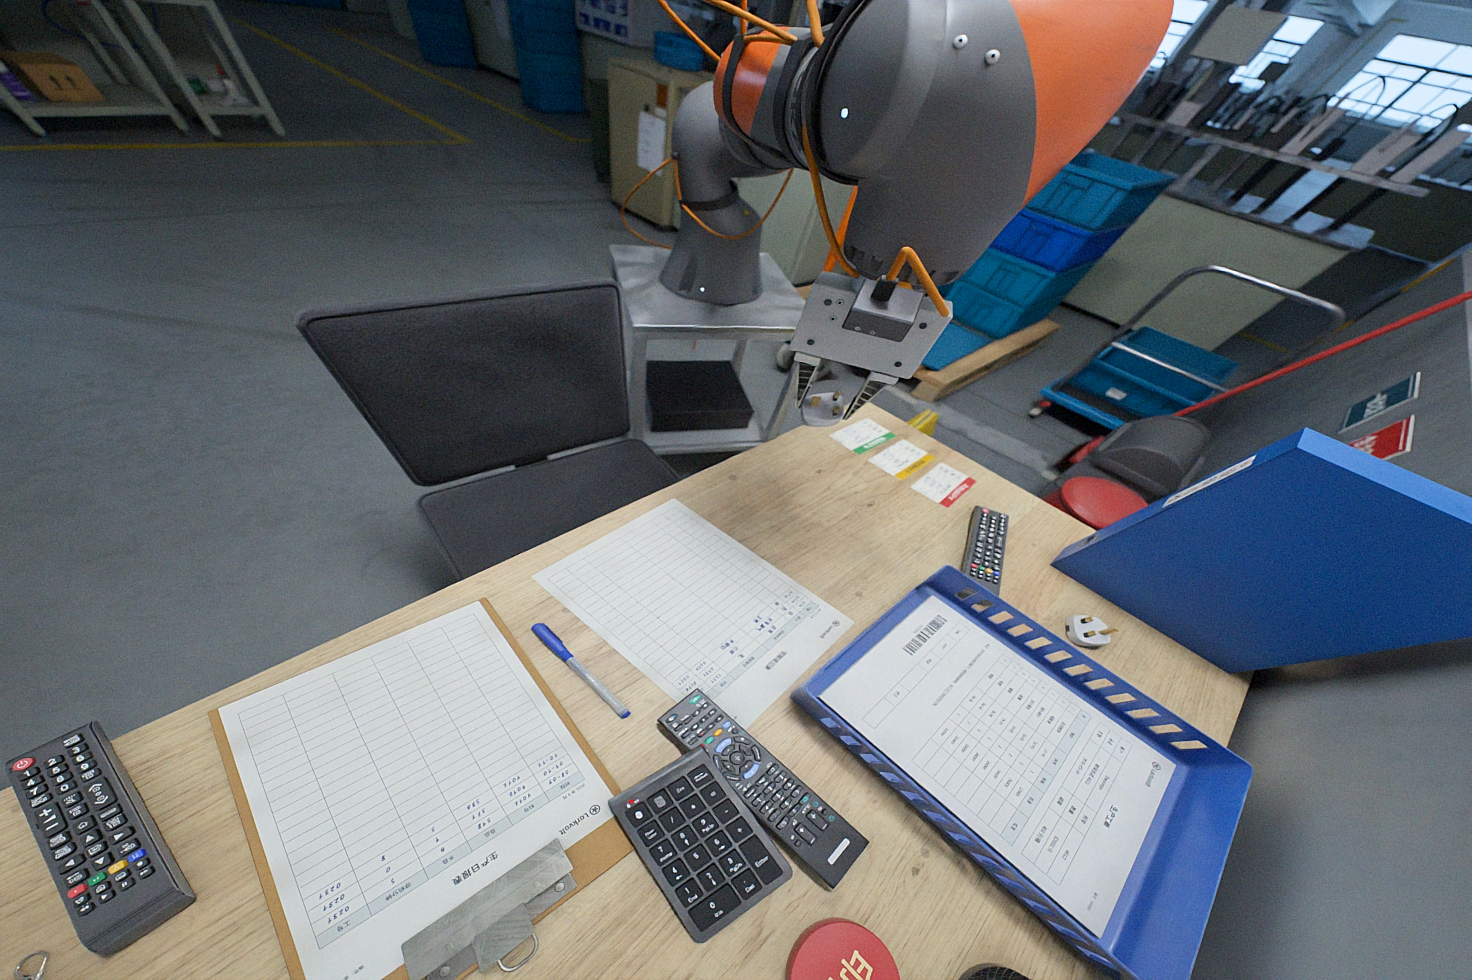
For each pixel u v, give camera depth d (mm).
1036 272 2118
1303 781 452
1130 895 422
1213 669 601
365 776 400
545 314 752
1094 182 1821
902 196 313
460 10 5004
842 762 464
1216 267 1531
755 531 641
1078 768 481
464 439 863
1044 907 407
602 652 502
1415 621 446
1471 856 327
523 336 763
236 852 360
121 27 2900
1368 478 409
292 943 331
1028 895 384
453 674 463
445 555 849
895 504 715
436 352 710
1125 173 2102
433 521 892
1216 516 502
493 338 742
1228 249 2511
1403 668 485
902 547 660
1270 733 524
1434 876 331
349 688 442
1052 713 516
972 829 432
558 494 960
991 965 375
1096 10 233
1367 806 397
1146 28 243
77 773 361
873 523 683
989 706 511
